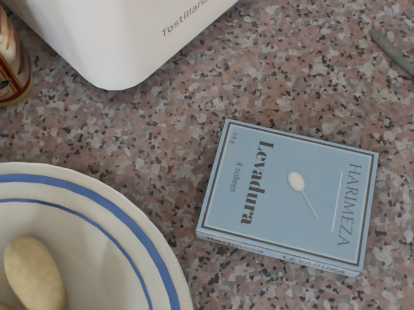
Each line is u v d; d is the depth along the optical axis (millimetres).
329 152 359
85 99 401
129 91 403
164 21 352
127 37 333
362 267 328
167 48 381
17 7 389
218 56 416
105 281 338
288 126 391
